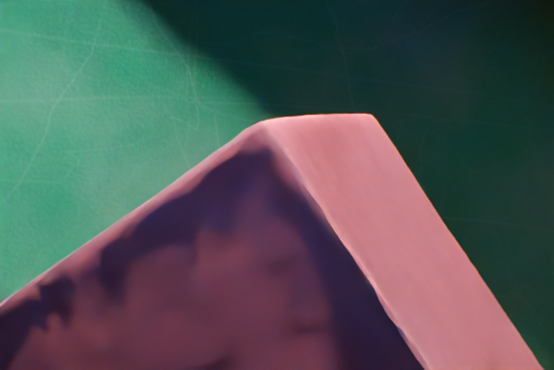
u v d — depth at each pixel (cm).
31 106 28.2
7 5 28.0
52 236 28.3
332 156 9.3
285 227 8.1
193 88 30.2
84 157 28.7
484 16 34.6
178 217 8.4
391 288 8.4
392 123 33.0
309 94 31.8
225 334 8.3
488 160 34.5
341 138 10.1
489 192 34.4
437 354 8.4
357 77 32.5
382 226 9.6
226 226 8.3
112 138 29.1
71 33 28.7
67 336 8.8
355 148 10.4
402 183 11.7
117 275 8.6
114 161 29.1
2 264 27.7
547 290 35.3
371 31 32.8
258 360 8.2
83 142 28.7
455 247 12.1
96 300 8.7
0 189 27.8
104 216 28.9
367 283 7.9
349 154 10.0
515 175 34.9
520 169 35.0
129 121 29.3
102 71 29.0
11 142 27.9
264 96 31.1
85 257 8.7
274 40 31.3
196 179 8.3
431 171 33.5
